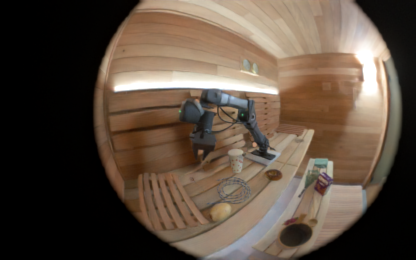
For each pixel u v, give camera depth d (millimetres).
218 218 224
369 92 732
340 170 1050
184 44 539
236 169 566
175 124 560
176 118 533
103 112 143
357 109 905
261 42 1086
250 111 549
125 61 243
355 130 933
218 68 784
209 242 121
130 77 302
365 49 530
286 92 1601
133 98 319
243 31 856
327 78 1163
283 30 800
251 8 525
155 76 435
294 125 1417
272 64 1479
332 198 822
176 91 525
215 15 574
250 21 695
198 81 667
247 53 1037
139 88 354
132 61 287
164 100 471
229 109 742
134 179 270
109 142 169
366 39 358
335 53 988
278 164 649
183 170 541
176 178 413
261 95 1097
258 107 1014
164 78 483
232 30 821
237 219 253
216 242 128
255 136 662
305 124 1450
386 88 421
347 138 1020
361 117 863
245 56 1016
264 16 619
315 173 963
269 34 902
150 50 367
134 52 279
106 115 170
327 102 1209
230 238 157
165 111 479
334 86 1121
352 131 967
